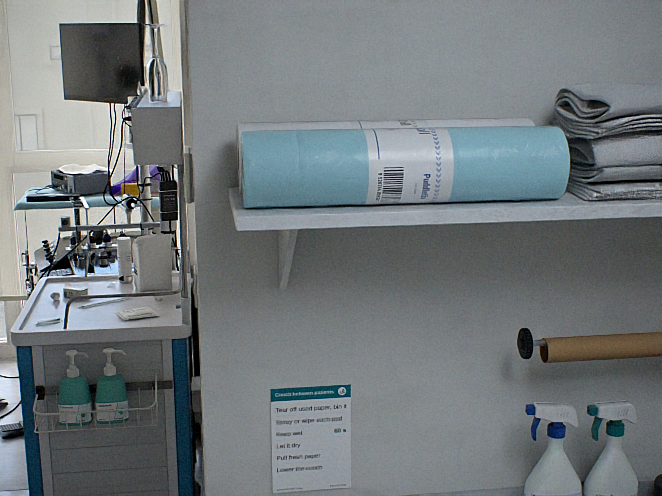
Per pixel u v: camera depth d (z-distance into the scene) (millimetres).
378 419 1804
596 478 1764
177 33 5042
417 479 1845
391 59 1654
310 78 1641
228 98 1628
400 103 1674
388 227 1722
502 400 1833
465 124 1606
